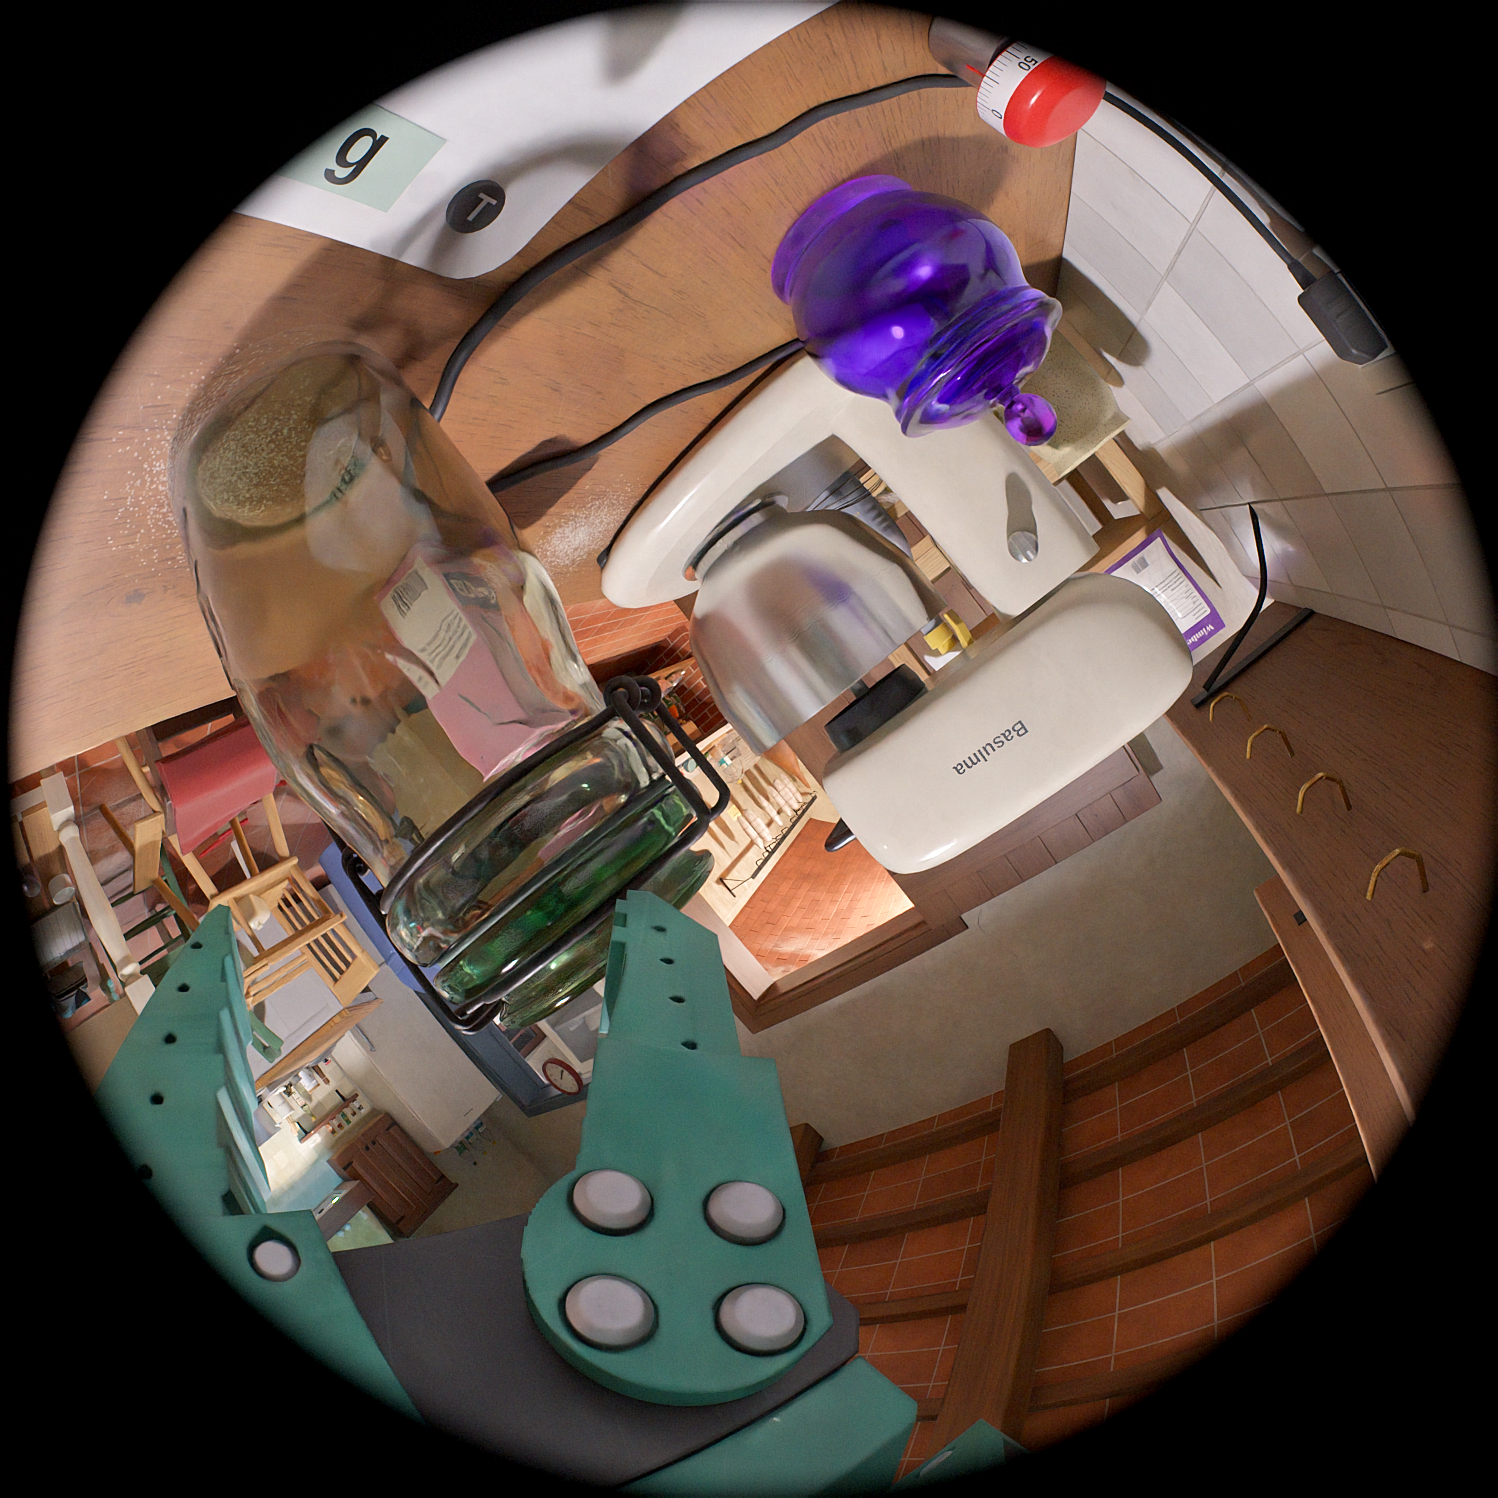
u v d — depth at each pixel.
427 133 0.088
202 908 2.362
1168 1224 1.301
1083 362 0.559
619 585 0.482
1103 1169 1.687
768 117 0.163
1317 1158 1.058
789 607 0.449
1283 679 0.462
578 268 0.196
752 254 0.251
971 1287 1.543
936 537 0.450
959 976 2.455
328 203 0.089
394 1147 3.287
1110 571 0.868
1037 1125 1.908
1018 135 0.160
